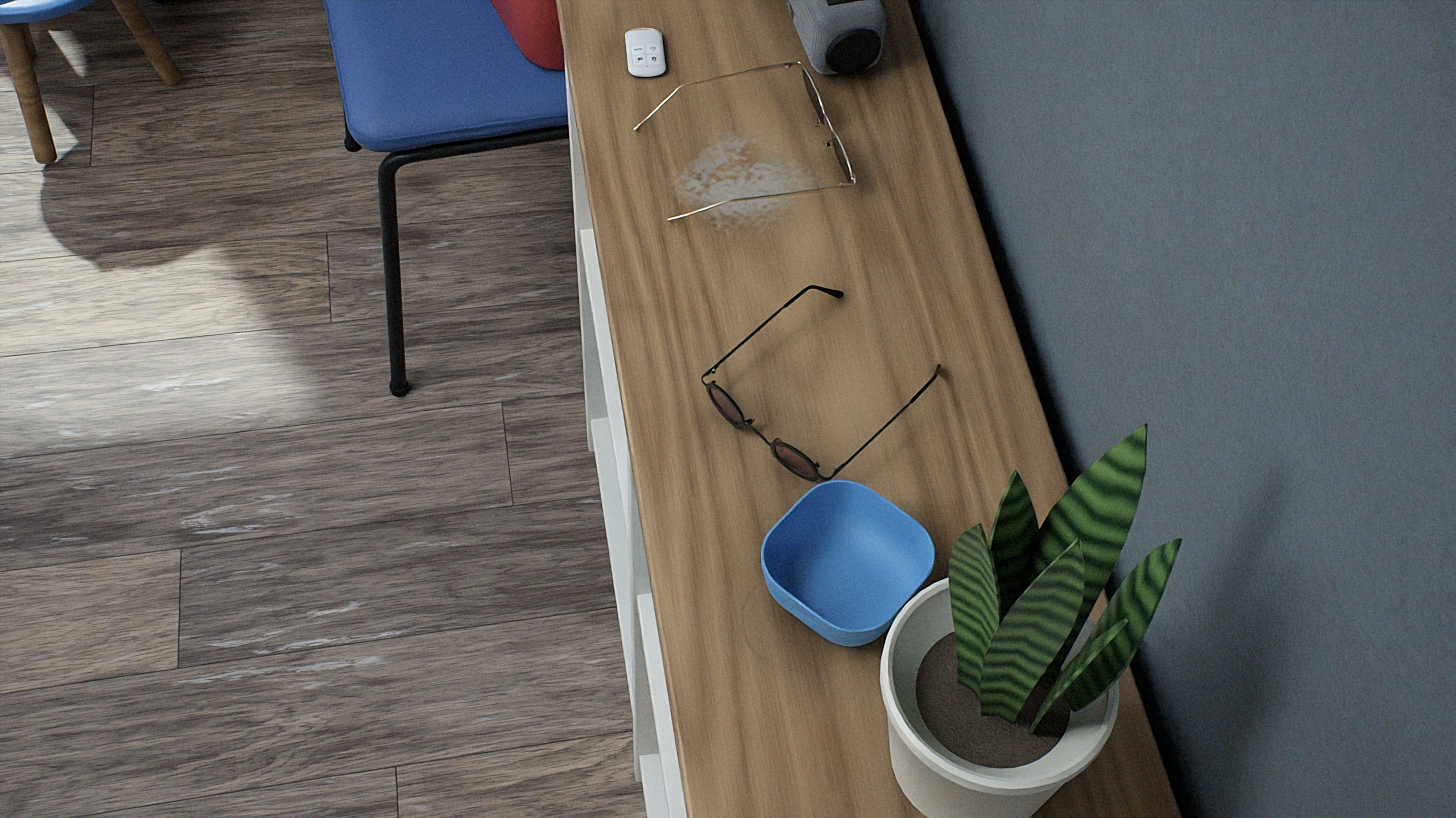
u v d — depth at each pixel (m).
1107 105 1.106
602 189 1.346
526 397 2.177
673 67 1.429
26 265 2.263
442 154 1.870
